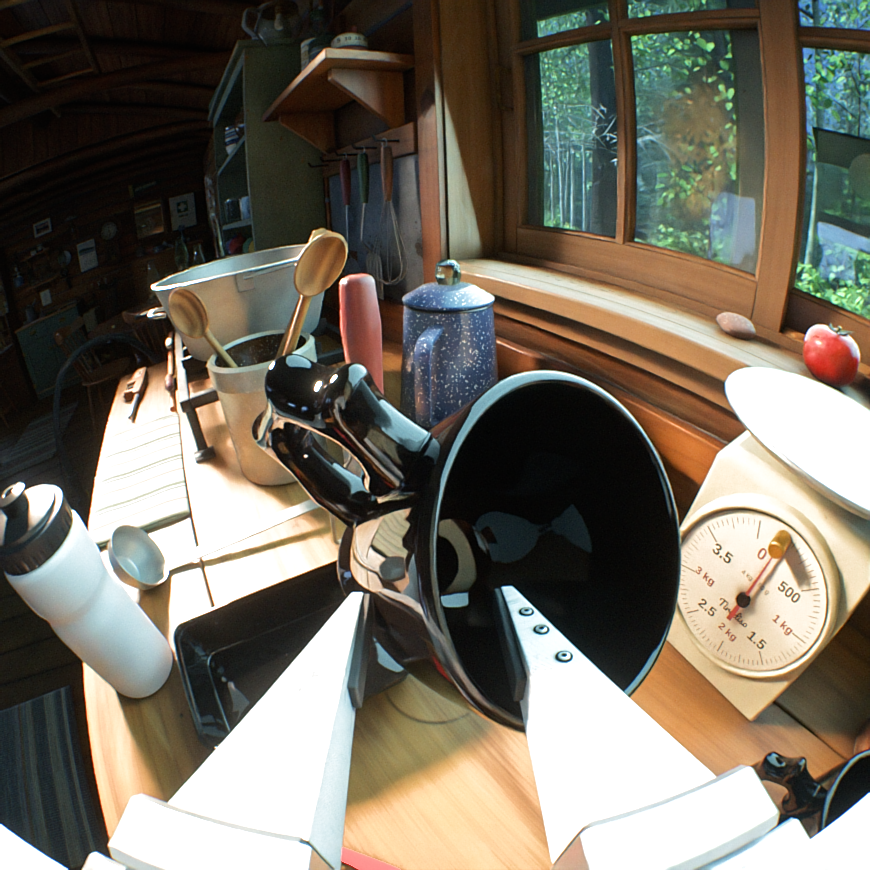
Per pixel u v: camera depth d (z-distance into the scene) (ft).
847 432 0.539
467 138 1.819
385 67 1.626
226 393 1.315
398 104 1.850
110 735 0.630
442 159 1.833
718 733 0.629
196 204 12.132
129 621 0.724
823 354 0.776
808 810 0.229
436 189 1.927
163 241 11.351
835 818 0.246
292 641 0.964
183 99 6.572
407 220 2.289
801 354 1.032
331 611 1.061
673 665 0.829
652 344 1.182
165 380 1.757
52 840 1.249
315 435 1.562
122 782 0.531
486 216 2.131
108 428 2.027
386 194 2.104
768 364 0.921
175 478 1.572
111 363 7.854
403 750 0.729
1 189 4.930
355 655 0.254
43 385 10.330
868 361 0.877
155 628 0.862
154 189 10.818
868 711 0.471
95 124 5.853
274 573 1.182
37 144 5.026
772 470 0.610
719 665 0.717
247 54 2.059
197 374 1.960
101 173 8.977
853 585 0.420
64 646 3.278
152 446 1.797
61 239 9.365
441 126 1.726
